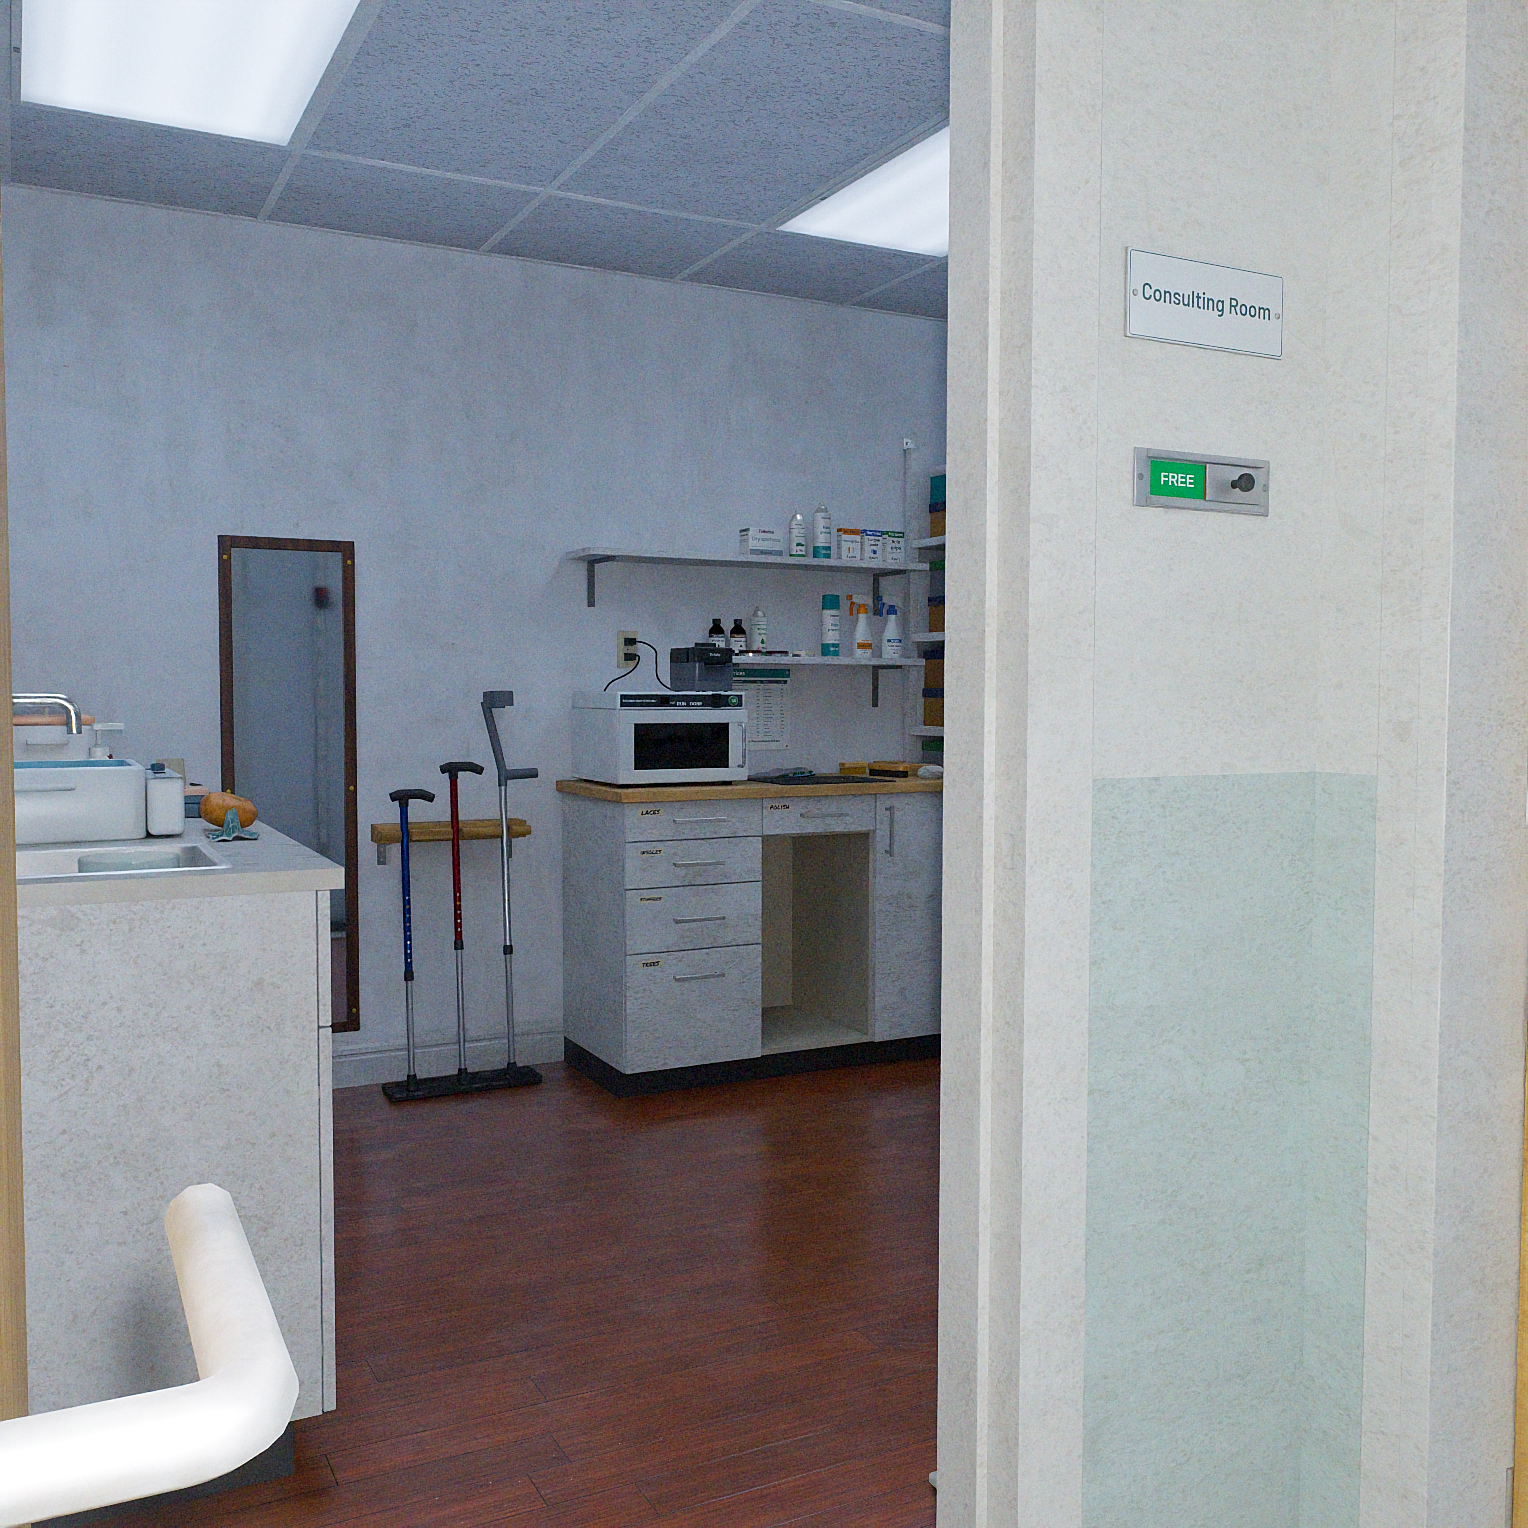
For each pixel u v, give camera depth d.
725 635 4.622
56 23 2.732
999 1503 1.486
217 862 2.125
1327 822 1.612
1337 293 1.585
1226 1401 1.605
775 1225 3.066
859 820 4.266
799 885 4.701
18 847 2.333
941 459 4.974
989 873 1.470
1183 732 1.530
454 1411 2.275
